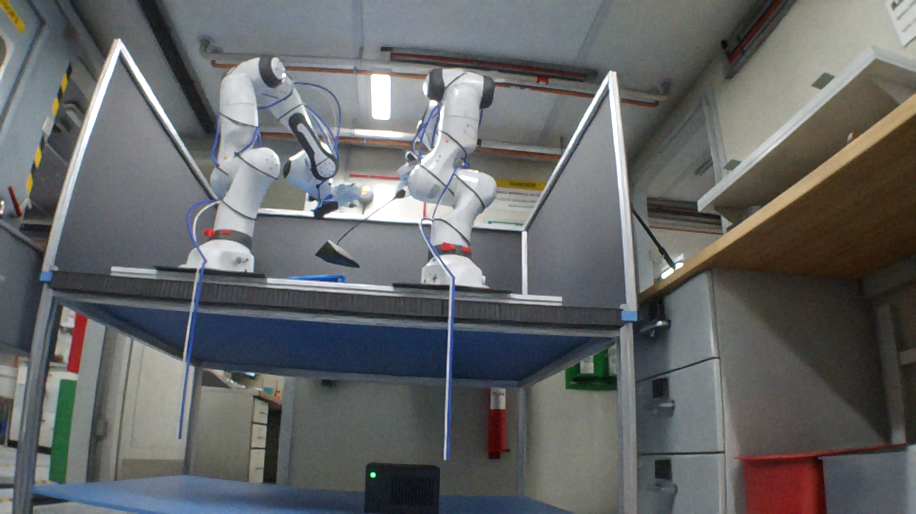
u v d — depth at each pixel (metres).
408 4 2.134
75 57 2.031
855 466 0.806
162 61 2.405
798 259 1.267
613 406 2.942
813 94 1.670
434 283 1.429
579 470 2.811
